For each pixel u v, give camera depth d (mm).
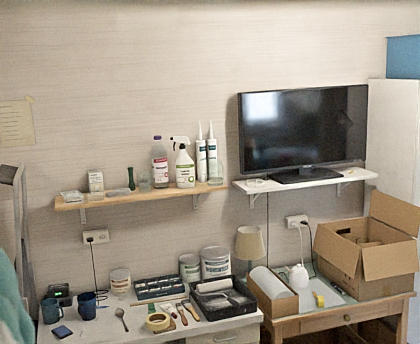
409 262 2336
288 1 420
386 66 2581
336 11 2531
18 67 2160
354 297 2368
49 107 2235
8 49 2132
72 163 2321
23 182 2194
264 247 2727
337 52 2586
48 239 2370
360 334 2987
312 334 2743
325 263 2611
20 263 1875
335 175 2524
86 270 2461
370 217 2704
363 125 2588
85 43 2217
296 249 2791
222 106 2471
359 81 2662
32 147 2253
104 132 2331
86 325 2157
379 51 2656
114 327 2129
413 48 2379
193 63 2379
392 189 2563
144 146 2402
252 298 2237
